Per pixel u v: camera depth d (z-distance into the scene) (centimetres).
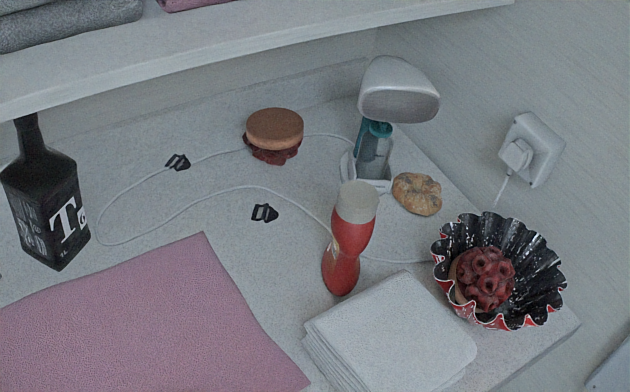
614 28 70.9
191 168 101.7
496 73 92.4
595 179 82.0
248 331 81.4
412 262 93.9
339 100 120.3
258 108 109.8
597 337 90.0
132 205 94.3
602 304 87.4
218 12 62.9
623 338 85.1
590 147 81.1
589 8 73.2
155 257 87.5
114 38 57.3
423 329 75.6
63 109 87.8
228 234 93.2
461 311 82.9
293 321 84.2
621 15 69.3
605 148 78.8
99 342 76.6
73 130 91.7
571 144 84.0
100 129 93.7
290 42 63.7
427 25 102.3
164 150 103.8
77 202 81.0
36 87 50.7
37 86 50.8
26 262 83.6
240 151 106.2
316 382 78.1
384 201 102.7
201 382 75.2
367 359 71.6
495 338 86.5
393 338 74.0
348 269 83.3
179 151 104.2
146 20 60.3
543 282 87.4
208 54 58.8
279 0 66.4
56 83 51.4
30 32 52.4
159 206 95.0
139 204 94.7
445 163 110.7
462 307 80.3
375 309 76.7
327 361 76.0
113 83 54.6
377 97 82.6
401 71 84.3
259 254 91.4
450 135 107.0
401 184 102.1
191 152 104.4
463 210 103.9
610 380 85.6
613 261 83.3
